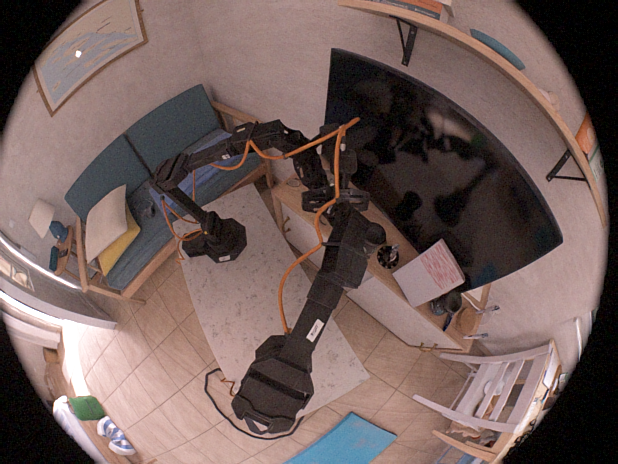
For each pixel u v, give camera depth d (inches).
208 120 46.44
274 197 28.99
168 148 41.77
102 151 27.68
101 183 30.37
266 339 23.77
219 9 19.79
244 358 22.53
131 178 36.98
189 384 31.62
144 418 21.92
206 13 21.72
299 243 39.20
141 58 23.37
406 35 11.23
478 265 13.33
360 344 38.16
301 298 27.04
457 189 12.81
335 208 13.05
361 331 39.69
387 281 21.80
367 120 17.74
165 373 31.99
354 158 13.22
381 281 22.24
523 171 6.32
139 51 21.34
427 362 33.86
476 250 13.11
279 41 21.87
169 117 37.87
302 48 20.99
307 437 26.08
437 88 13.74
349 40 16.06
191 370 33.68
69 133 18.00
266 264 29.53
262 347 23.18
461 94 11.98
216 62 35.16
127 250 31.88
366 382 33.29
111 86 21.88
